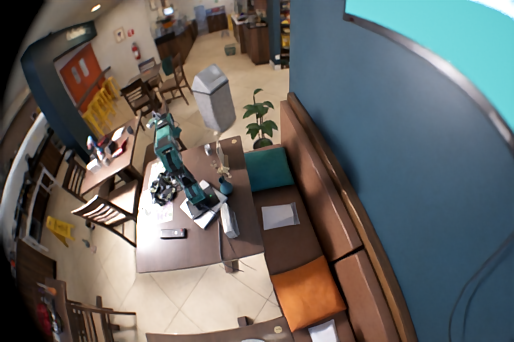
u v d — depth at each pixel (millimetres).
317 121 947
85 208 703
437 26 147
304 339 722
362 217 663
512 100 68
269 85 3011
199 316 1094
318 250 1034
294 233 1102
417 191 391
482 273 164
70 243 1189
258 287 1277
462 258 236
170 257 724
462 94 197
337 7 447
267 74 3292
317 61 736
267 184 1224
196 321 1063
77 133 1507
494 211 157
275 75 3255
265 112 1499
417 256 405
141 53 3253
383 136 486
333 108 741
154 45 3291
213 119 2143
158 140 595
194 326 1033
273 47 3021
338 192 791
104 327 534
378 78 427
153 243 756
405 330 379
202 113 2160
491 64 84
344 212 731
